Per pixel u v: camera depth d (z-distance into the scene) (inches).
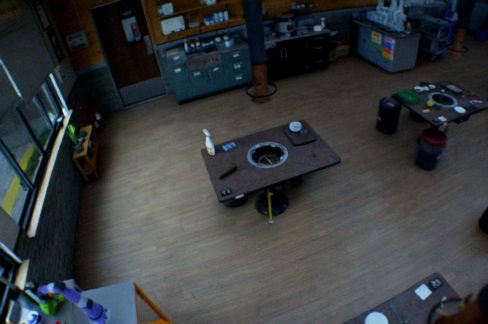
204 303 97.48
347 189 130.09
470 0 94.36
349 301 90.70
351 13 234.45
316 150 109.85
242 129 177.53
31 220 94.51
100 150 181.88
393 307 61.16
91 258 116.74
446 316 34.17
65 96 163.98
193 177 149.97
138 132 191.78
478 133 146.63
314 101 192.88
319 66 226.07
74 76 189.85
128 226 129.36
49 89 149.07
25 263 79.21
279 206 127.23
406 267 95.95
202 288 102.24
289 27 204.02
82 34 178.76
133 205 139.50
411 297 62.00
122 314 63.11
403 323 57.44
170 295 101.05
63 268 105.12
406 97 131.14
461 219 106.27
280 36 206.57
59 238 111.07
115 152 177.40
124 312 63.53
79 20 172.66
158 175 154.67
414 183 126.30
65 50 179.21
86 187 154.66
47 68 139.37
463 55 235.51
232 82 214.04
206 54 194.46
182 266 110.45
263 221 123.01
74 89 184.62
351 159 144.97
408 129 157.80
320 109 184.36
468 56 233.02
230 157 113.15
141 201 141.02
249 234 118.78
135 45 199.98
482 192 114.50
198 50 192.80
